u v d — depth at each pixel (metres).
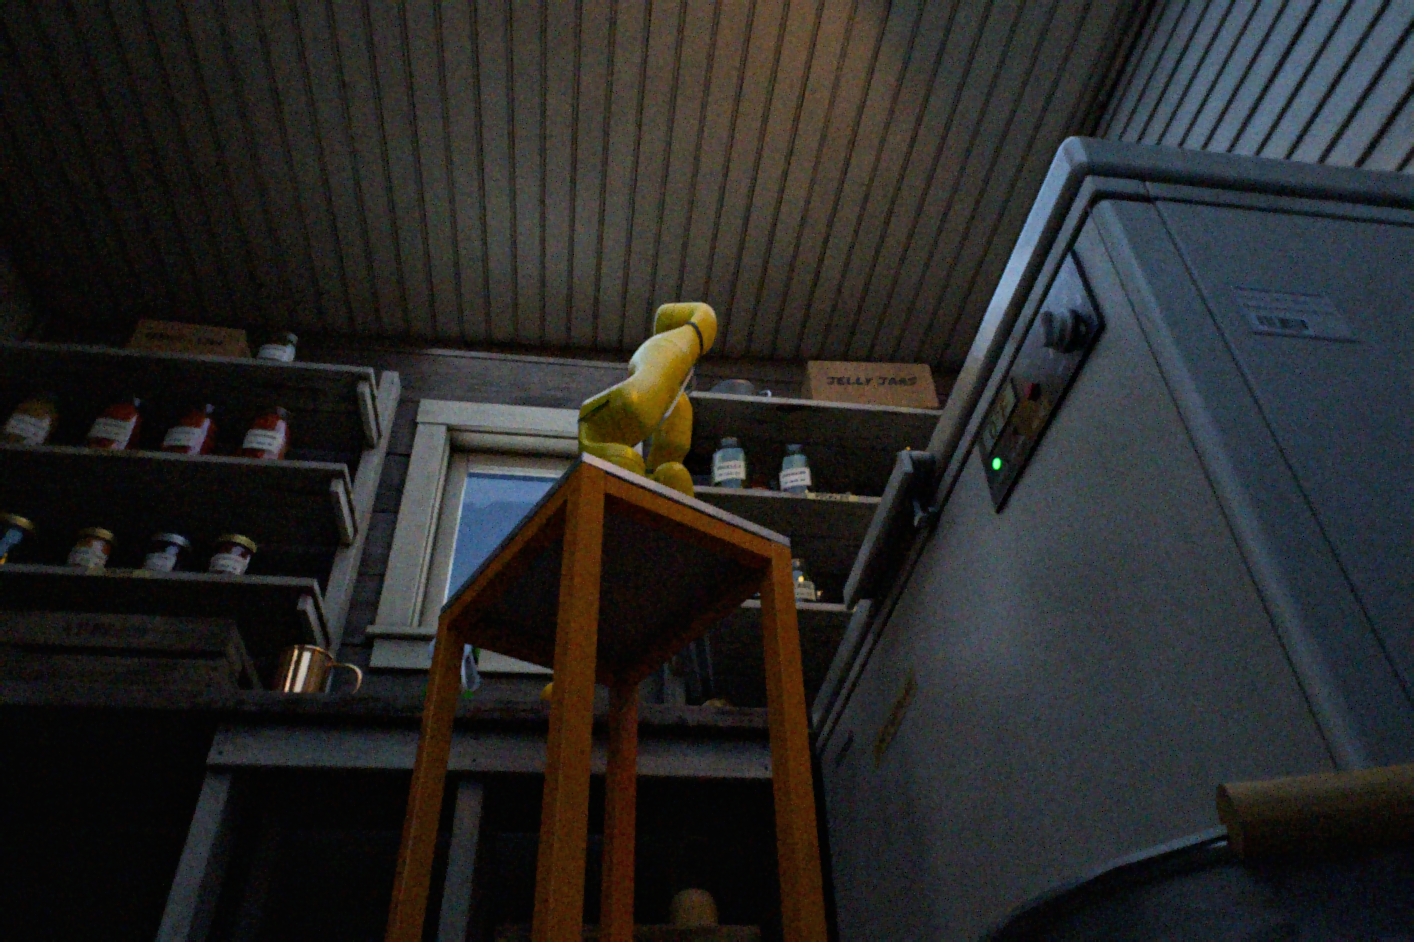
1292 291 0.795
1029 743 0.907
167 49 2.076
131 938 1.720
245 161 2.283
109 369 2.181
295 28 2.059
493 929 1.807
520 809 1.803
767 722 1.597
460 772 1.512
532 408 2.591
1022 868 0.905
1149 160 0.890
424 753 1.246
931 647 1.176
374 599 2.199
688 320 1.854
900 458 1.187
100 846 1.805
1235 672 0.629
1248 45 1.785
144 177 2.297
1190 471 0.689
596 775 1.536
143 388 2.227
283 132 2.233
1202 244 0.821
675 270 2.603
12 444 1.965
